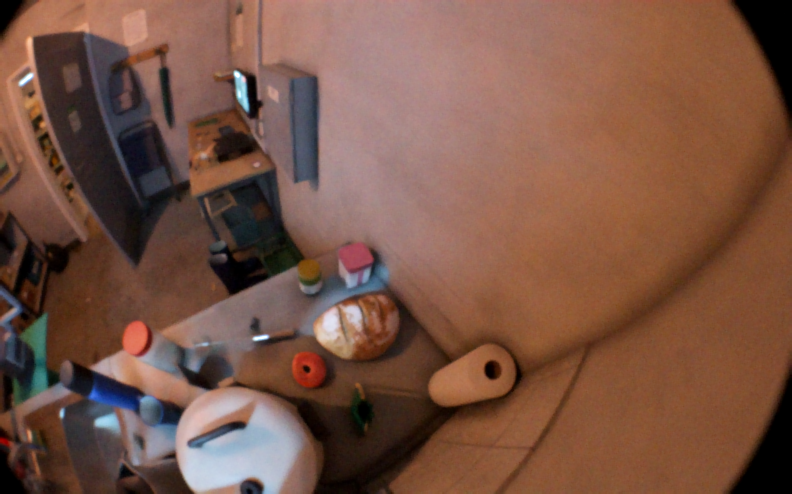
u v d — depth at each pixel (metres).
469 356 0.415
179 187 2.048
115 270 1.339
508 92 0.249
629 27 0.083
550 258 0.297
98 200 0.970
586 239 0.242
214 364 0.501
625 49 0.103
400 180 0.505
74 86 0.490
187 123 1.691
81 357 0.773
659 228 0.151
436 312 0.591
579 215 0.240
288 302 0.665
